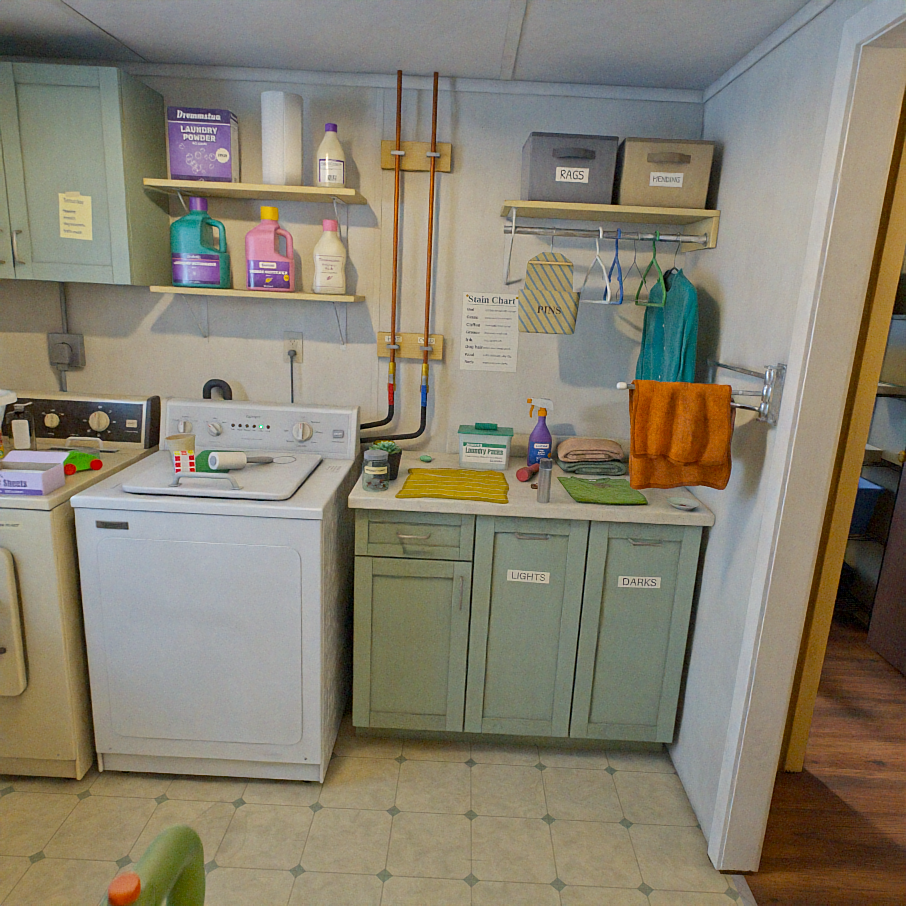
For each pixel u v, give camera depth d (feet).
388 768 7.271
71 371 8.468
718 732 6.349
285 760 6.757
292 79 7.610
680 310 6.876
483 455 7.863
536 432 8.005
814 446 5.185
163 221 7.849
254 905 5.608
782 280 5.520
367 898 5.724
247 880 5.837
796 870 6.226
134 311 8.281
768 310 5.749
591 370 8.372
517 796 6.962
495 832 6.487
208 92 7.686
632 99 7.615
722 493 6.546
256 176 7.892
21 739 6.591
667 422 5.519
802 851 6.445
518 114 7.694
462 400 8.484
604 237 7.129
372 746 7.603
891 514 10.478
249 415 7.865
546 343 8.301
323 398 8.503
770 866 6.255
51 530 6.076
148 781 6.913
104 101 6.756
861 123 4.644
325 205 7.957
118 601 6.361
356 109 7.706
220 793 6.801
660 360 7.506
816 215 4.928
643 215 7.182
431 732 7.727
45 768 6.750
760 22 5.685
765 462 5.659
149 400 7.866
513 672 7.230
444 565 6.923
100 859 5.971
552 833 6.509
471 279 8.133
